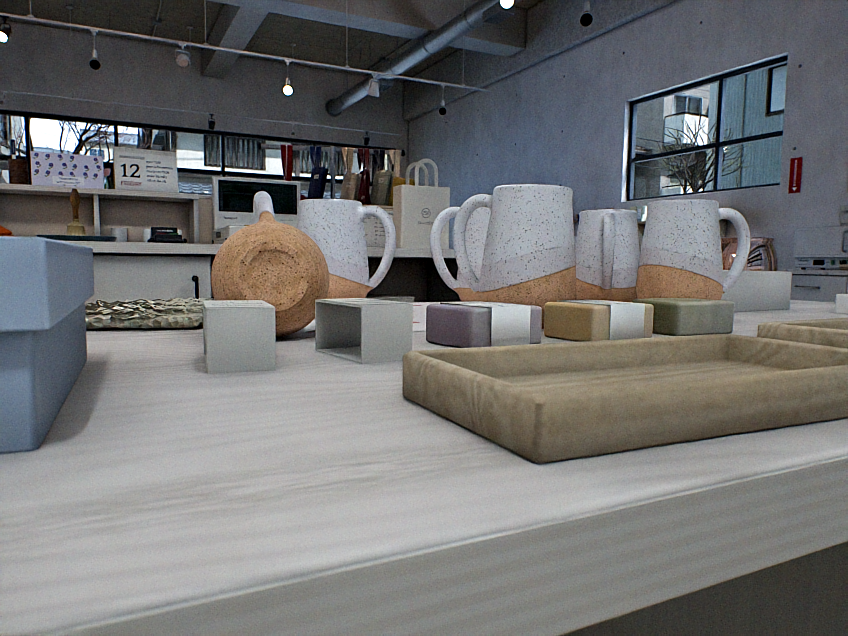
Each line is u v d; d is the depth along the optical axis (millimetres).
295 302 435
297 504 150
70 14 7690
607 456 189
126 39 8529
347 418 231
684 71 5548
